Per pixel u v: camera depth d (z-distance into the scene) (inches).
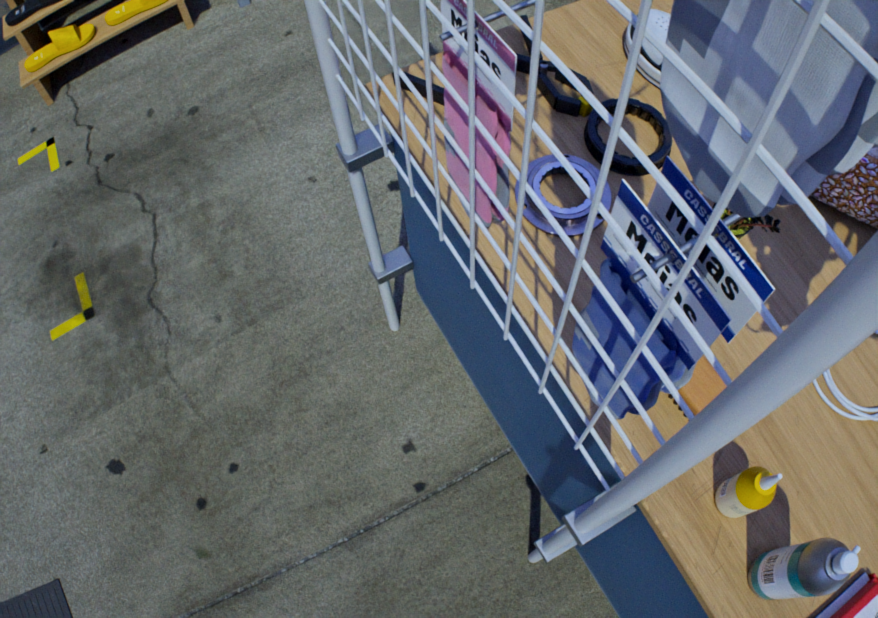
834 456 24.50
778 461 24.60
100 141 69.17
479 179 19.22
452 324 47.00
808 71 7.24
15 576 48.48
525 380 35.53
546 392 23.80
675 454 13.94
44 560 49.32
